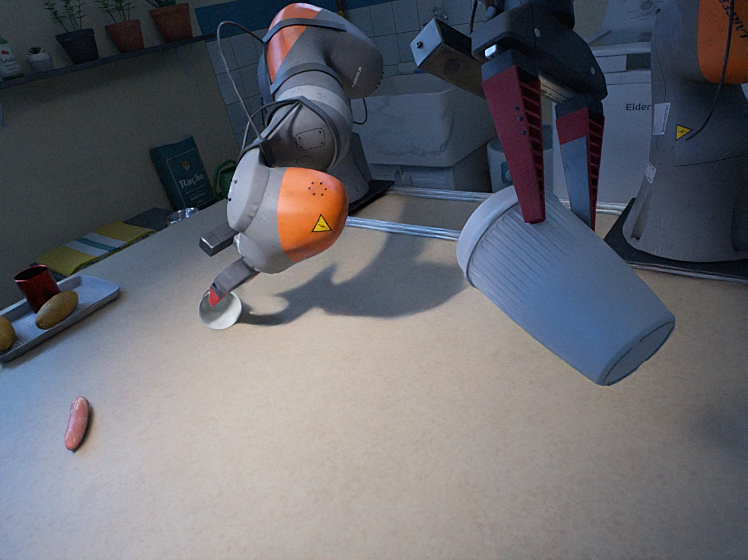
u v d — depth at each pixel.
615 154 1.643
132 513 0.671
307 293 1.091
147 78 2.259
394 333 0.906
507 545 0.540
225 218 1.607
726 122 0.810
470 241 0.368
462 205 1.341
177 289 1.229
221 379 0.886
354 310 0.997
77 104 2.063
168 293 1.219
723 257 0.854
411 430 0.703
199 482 0.695
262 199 0.686
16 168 1.942
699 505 0.538
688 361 0.716
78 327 1.156
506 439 0.659
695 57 0.755
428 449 0.669
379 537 0.575
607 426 0.647
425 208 1.371
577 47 0.382
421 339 0.876
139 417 0.839
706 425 0.621
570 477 0.595
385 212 1.400
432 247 1.166
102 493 0.711
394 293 1.024
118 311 1.187
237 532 0.616
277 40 0.870
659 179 0.884
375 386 0.795
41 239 2.053
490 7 0.401
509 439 0.658
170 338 1.038
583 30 2.083
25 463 0.794
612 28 1.850
